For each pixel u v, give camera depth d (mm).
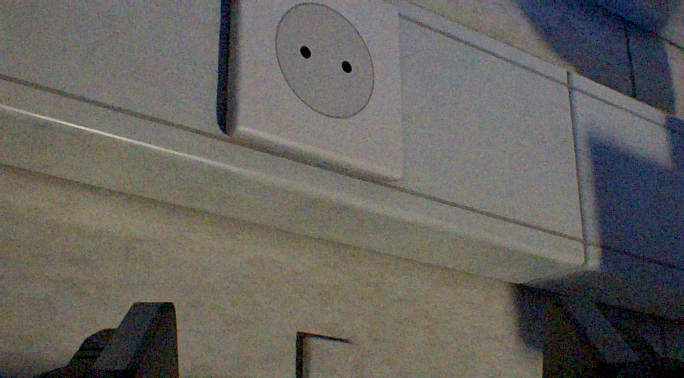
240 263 431
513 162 486
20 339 360
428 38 473
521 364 522
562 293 549
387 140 423
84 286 382
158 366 163
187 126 373
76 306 378
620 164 543
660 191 561
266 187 395
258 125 382
